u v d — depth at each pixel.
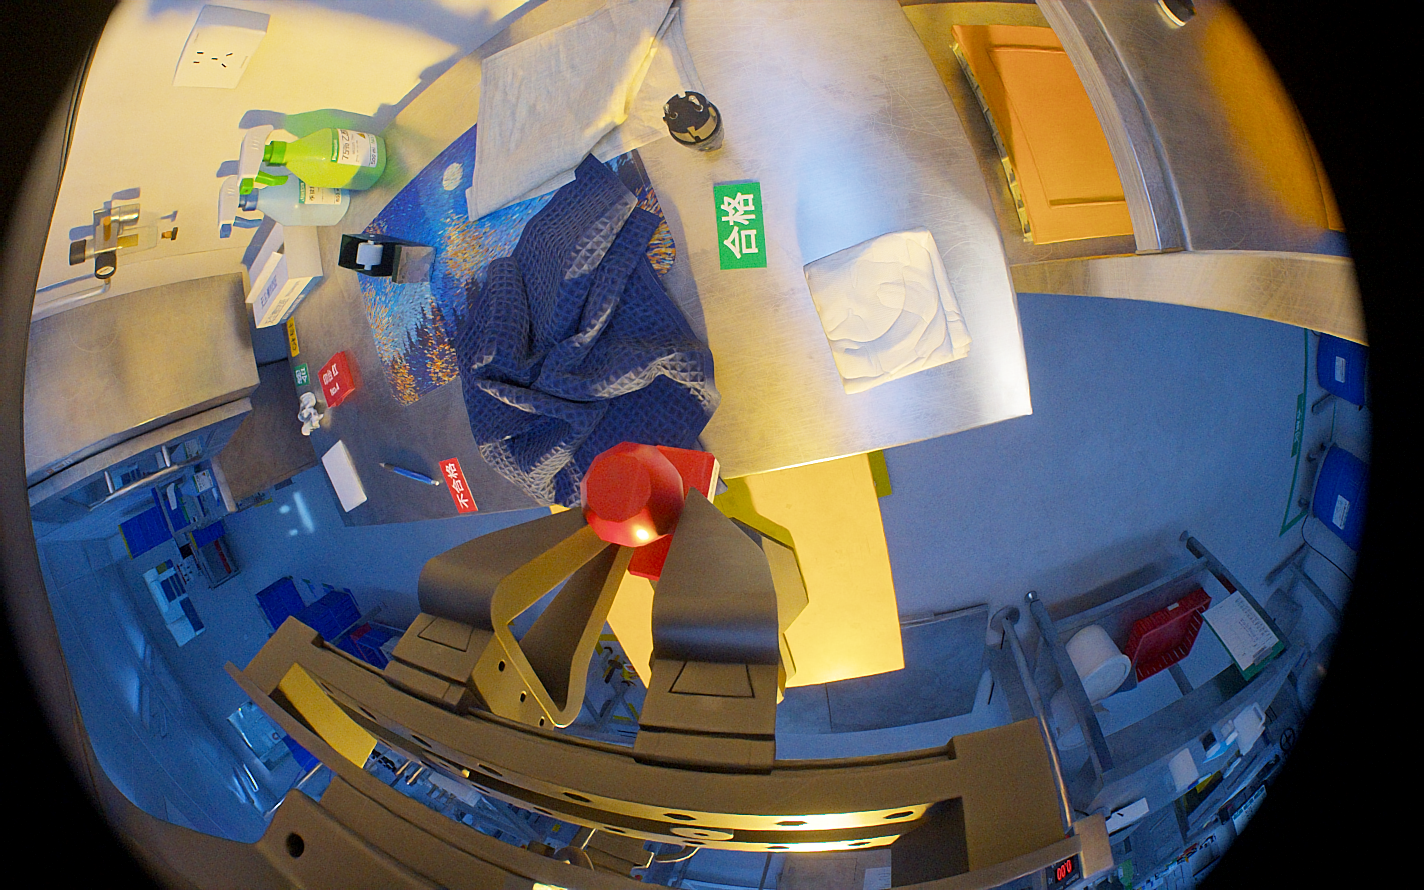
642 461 0.099
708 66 0.301
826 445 0.370
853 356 0.321
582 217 0.356
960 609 1.157
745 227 0.338
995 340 0.297
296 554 2.829
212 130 0.211
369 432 0.575
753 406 0.381
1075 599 0.998
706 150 0.304
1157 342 0.714
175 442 0.454
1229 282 0.069
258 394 1.105
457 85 0.372
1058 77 0.267
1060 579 1.008
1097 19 0.080
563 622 0.103
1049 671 0.901
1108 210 0.303
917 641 1.192
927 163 0.274
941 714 1.240
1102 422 0.856
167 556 3.516
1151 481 0.810
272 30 0.156
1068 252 0.381
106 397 0.252
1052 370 0.889
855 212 0.307
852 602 0.506
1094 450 0.885
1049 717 0.933
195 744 1.668
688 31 0.292
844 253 0.304
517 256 0.406
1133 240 0.327
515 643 0.074
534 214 0.390
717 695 0.055
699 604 0.063
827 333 0.333
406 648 0.063
